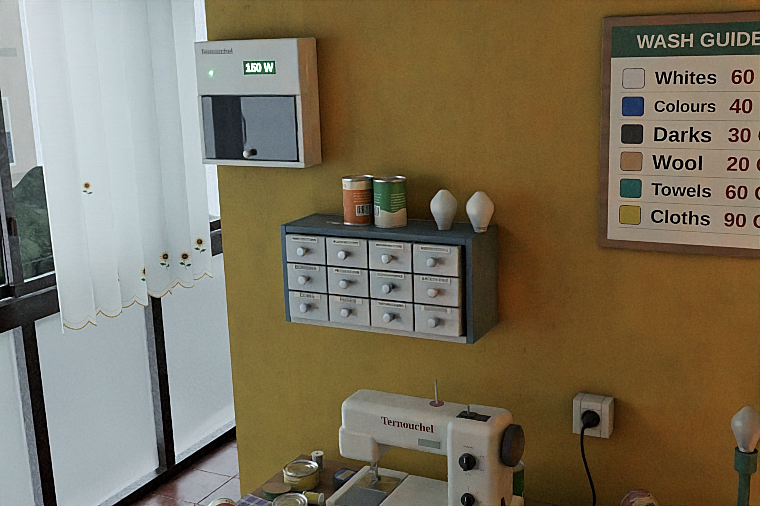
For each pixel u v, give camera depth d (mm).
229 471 4053
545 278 2083
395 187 2084
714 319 1935
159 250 3655
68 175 3199
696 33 1819
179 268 3803
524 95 2014
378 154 2204
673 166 1893
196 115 3801
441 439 1925
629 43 1879
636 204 1943
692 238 1907
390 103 2162
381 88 2164
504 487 1929
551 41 1963
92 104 3275
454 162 2121
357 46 2168
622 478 2103
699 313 1946
